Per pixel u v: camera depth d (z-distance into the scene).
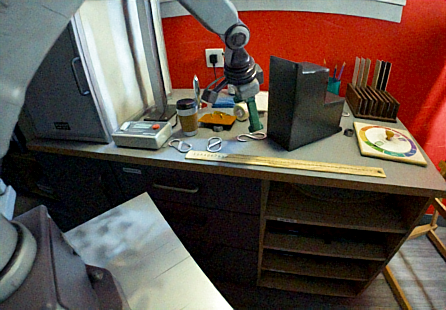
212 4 0.284
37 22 0.145
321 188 0.757
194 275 0.428
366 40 0.780
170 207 0.725
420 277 0.988
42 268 0.208
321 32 0.810
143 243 0.490
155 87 0.766
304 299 0.991
